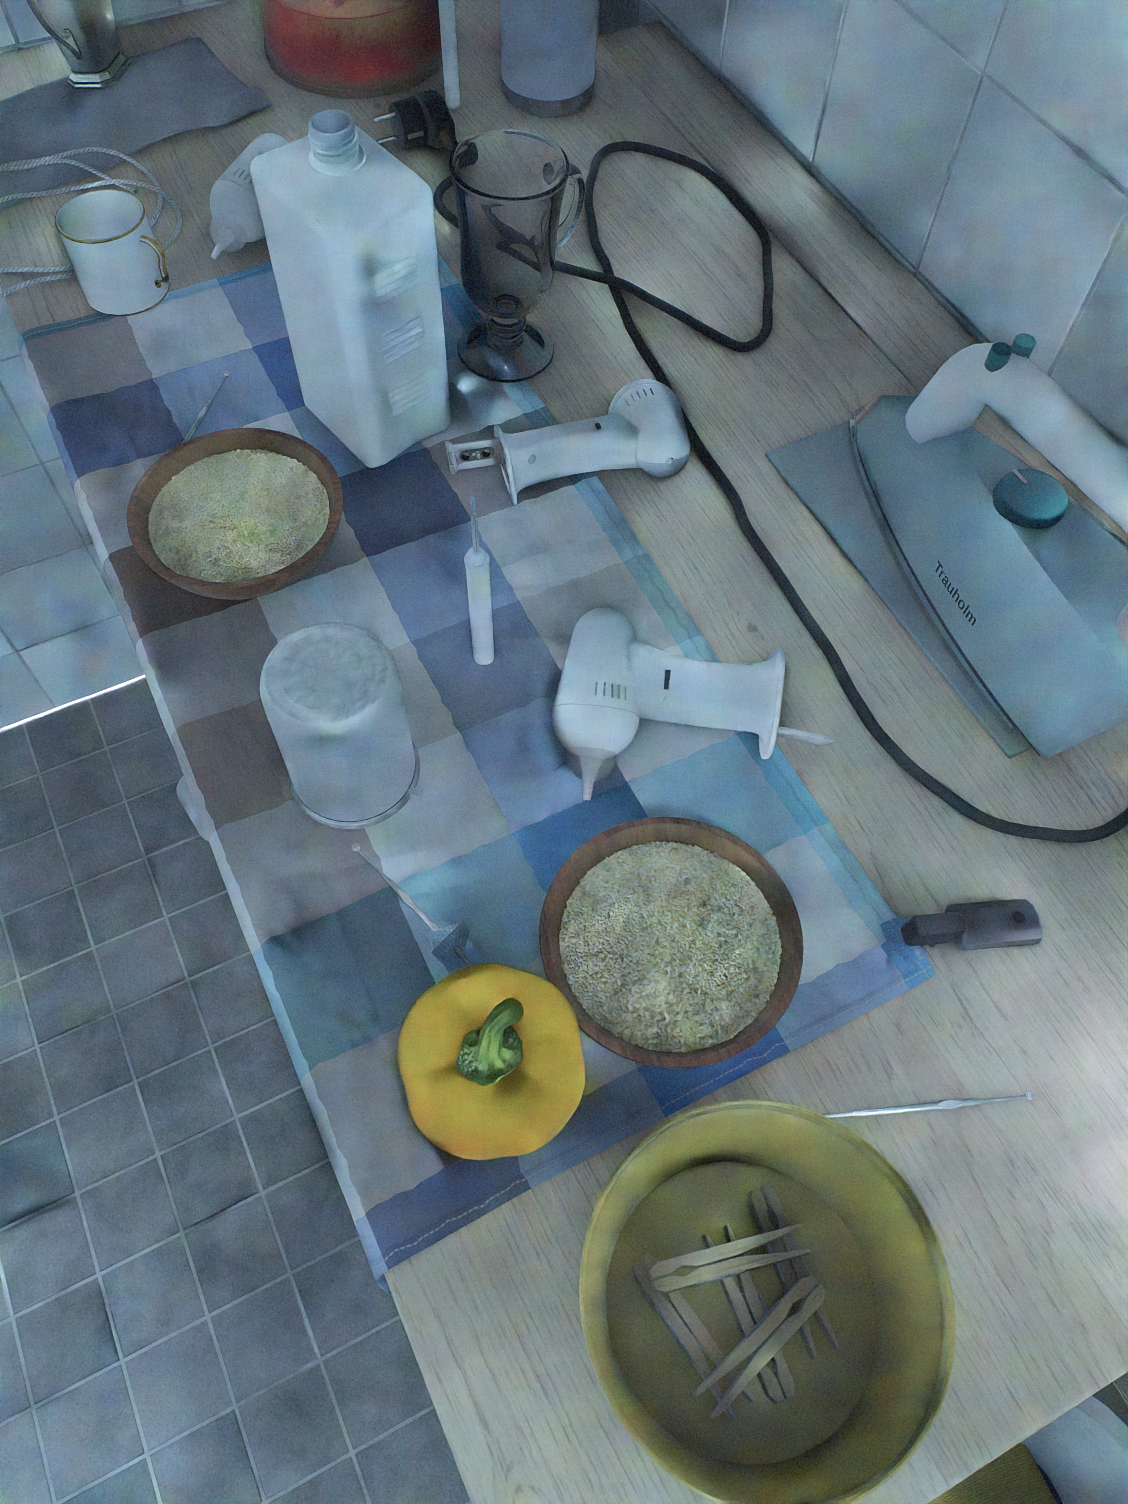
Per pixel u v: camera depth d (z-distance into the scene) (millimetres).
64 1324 1309
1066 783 656
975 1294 520
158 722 1717
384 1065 567
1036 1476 1167
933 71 791
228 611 707
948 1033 581
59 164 922
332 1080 561
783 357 832
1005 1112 561
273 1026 1486
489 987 503
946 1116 560
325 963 592
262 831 630
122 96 980
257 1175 1394
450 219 898
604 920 569
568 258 885
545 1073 485
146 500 700
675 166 947
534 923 606
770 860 627
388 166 634
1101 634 611
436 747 660
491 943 600
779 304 862
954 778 656
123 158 931
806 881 621
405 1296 516
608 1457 486
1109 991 593
